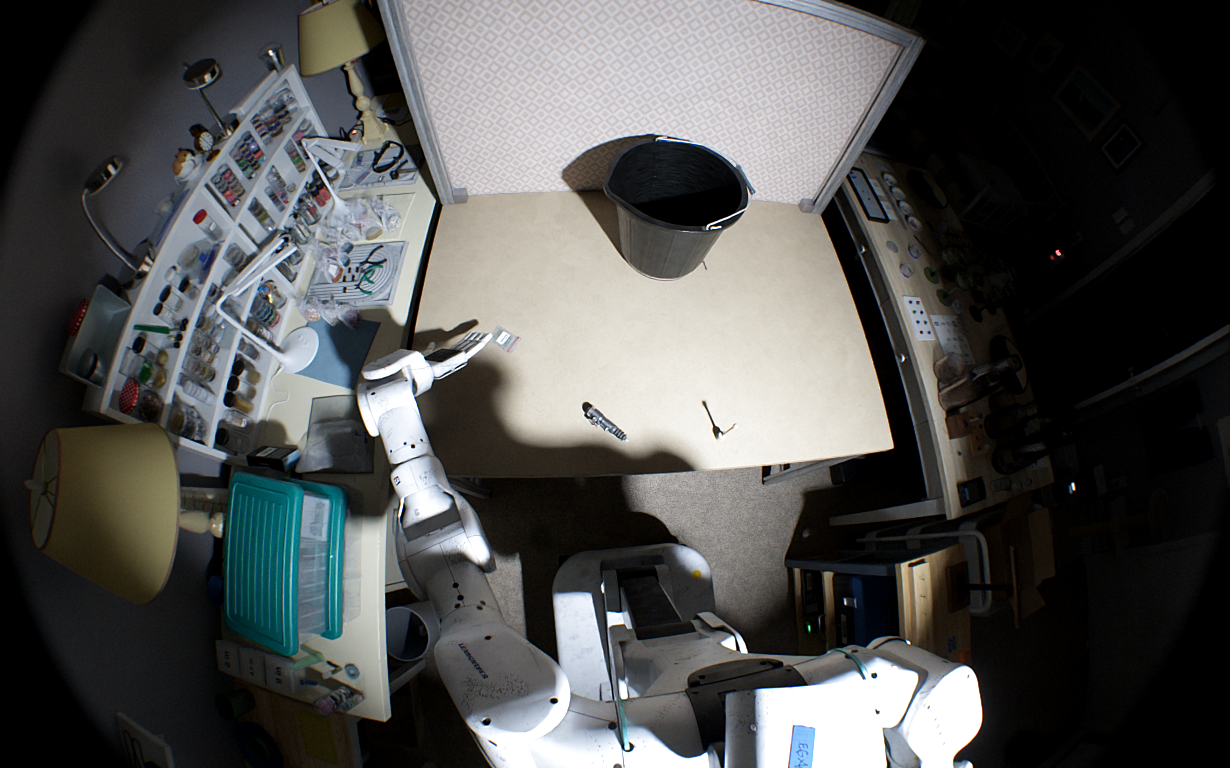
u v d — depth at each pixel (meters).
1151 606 0.810
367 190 1.266
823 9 0.608
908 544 1.216
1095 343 2.296
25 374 0.241
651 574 1.069
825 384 0.984
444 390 0.913
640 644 0.599
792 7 0.611
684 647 0.527
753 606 1.462
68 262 0.332
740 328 1.032
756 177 1.145
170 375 0.587
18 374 0.224
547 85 0.845
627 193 1.015
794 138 0.995
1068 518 1.582
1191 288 1.613
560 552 1.518
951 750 0.225
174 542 0.390
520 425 0.894
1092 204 1.469
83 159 0.312
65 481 0.234
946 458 0.976
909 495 1.676
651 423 0.916
